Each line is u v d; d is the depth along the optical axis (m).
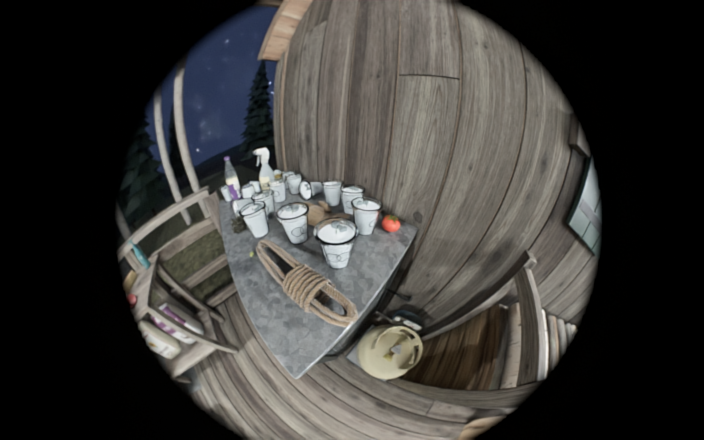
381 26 0.125
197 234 0.457
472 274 0.373
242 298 0.193
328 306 0.221
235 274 0.234
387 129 0.361
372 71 0.267
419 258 0.502
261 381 0.340
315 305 0.182
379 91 0.301
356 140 0.444
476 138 0.220
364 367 0.400
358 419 0.236
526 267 0.172
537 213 0.160
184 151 0.740
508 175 0.199
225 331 0.533
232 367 0.324
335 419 0.227
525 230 0.202
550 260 0.133
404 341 0.475
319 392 0.391
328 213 0.440
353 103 0.371
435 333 0.522
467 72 0.128
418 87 0.235
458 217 0.346
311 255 0.322
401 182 0.421
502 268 0.284
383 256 0.337
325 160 0.583
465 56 0.095
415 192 0.406
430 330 0.580
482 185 0.263
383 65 0.237
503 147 0.179
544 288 0.147
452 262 0.414
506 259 0.268
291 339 0.157
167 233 1.082
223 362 0.315
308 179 0.728
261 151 0.477
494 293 0.263
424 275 0.520
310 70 0.362
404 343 0.465
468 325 0.343
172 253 0.295
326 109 0.443
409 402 0.320
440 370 0.273
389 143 0.383
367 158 0.455
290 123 0.616
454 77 0.160
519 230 0.217
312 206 0.465
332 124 0.466
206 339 0.257
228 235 0.337
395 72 0.237
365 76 0.289
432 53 0.141
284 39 0.233
